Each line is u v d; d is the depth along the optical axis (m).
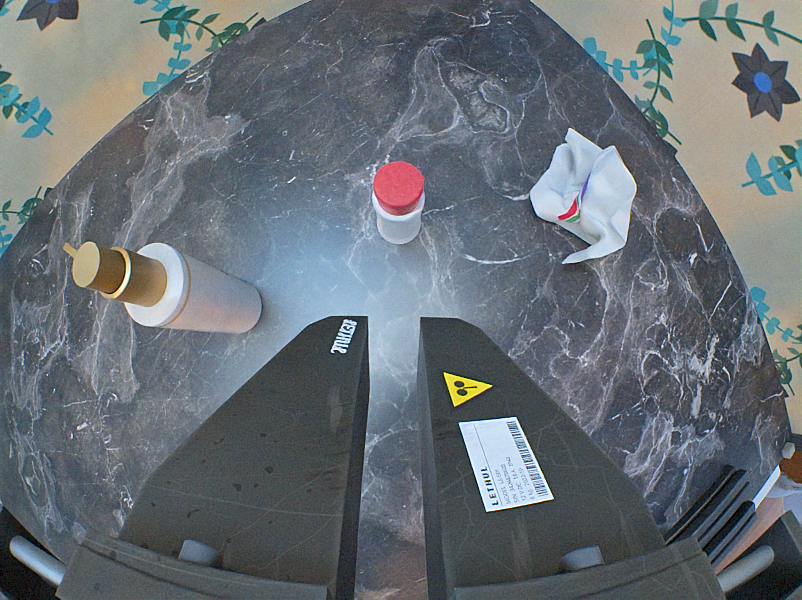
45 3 0.152
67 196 0.366
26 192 0.327
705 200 0.364
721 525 0.275
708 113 0.285
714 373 0.339
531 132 0.374
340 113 0.375
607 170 0.283
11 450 0.315
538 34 0.396
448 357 0.081
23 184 0.313
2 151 0.244
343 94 0.379
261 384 0.071
